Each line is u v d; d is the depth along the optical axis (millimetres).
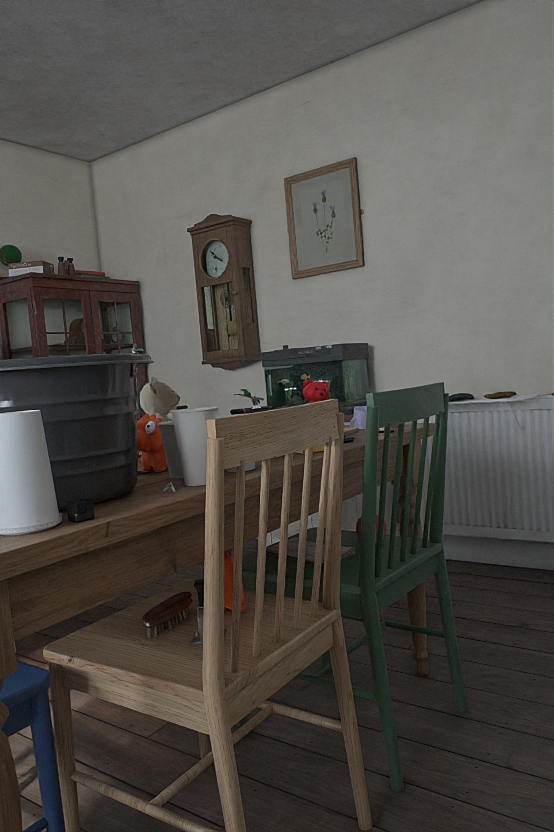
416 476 1866
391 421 1407
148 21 2631
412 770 1477
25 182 3826
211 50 2907
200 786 1485
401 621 2329
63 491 1002
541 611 2311
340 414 1244
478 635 2157
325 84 3157
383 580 1443
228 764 991
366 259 3120
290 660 1167
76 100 3293
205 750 1555
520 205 2683
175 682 1036
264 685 1100
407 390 1455
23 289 3469
